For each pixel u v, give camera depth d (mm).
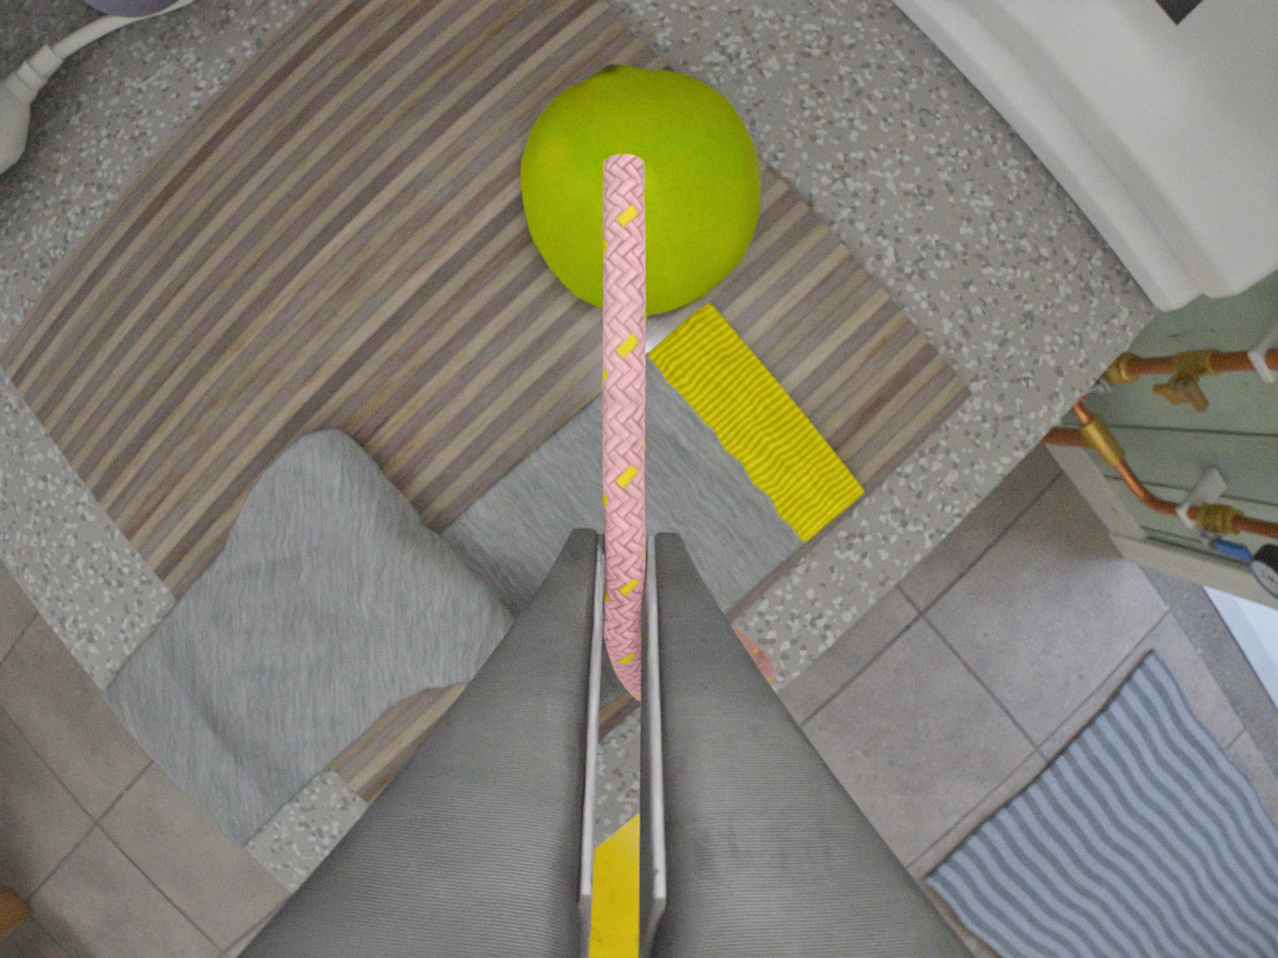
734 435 289
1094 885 1247
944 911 1253
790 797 89
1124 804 1239
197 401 288
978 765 1234
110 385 287
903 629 1219
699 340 286
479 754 91
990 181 288
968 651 1221
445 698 296
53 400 287
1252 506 782
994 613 1218
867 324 289
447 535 290
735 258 246
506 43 281
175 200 283
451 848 81
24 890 1239
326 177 283
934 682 1224
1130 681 1218
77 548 294
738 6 283
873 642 1218
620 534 117
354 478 281
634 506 116
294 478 286
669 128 218
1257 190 221
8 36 278
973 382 293
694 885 80
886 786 1234
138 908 1241
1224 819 1246
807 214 286
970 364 293
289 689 293
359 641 290
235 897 1239
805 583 298
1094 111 239
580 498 290
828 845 84
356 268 286
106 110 282
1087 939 1257
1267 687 1233
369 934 71
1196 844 1248
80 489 292
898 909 77
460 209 285
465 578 281
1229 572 903
